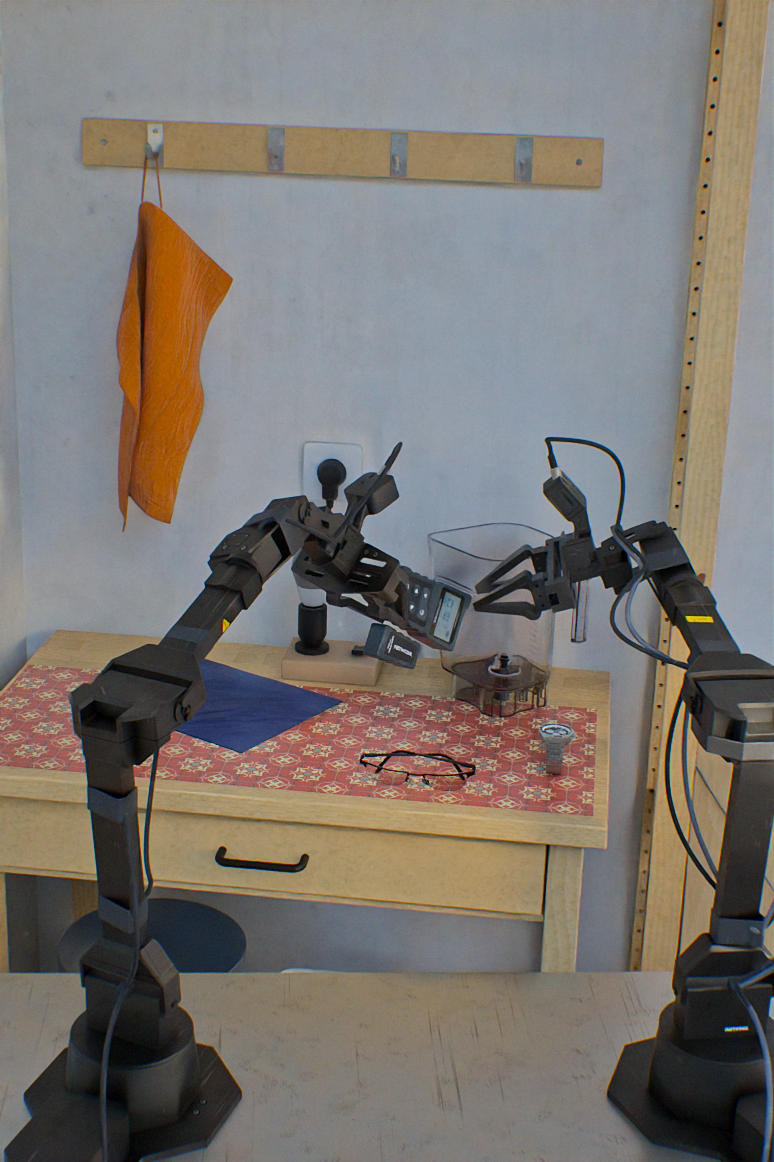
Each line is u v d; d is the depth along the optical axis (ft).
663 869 7.067
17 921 8.430
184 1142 5.488
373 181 7.336
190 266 7.436
